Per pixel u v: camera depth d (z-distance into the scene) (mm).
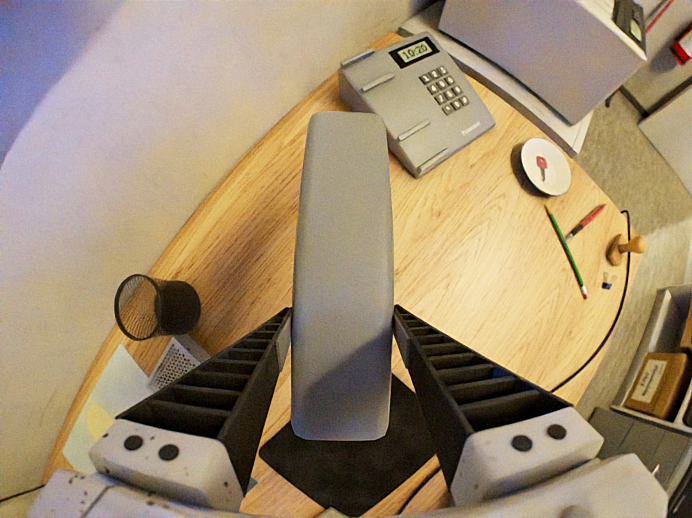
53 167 166
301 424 111
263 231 395
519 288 374
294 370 115
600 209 381
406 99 376
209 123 315
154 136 256
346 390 113
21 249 169
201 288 382
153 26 164
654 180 1182
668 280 1065
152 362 363
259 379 75
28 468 257
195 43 214
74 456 322
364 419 111
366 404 112
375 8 385
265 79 338
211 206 403
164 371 358
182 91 246
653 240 1112
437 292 376
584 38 271
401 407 346
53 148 156
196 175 362
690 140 919
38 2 68
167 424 55
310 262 120
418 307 373
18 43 76
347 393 113
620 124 1253
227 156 392
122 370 359
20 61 86
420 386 82
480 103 396
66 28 102
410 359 97
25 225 164
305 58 367
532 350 358
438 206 397
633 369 956
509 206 396
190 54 220
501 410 55
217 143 354
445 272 381
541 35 327
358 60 360
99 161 212
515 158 411
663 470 407
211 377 71
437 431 63
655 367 814
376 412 112
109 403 348
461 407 56
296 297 119
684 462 349
